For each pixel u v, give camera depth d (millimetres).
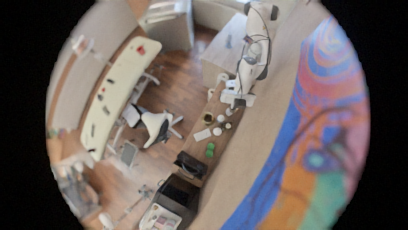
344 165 70
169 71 1826
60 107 1051
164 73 1822
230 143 872
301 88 242
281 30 907
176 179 805
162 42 1470
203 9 1442
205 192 726
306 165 137
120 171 1628
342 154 80
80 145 1644
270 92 569
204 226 391
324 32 163
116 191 1576
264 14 345
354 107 77
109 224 498
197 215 563
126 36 1858
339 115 105
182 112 1755
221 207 389
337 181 70
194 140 925
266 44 431
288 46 543
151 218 520
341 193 56
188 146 919
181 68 1834
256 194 217
